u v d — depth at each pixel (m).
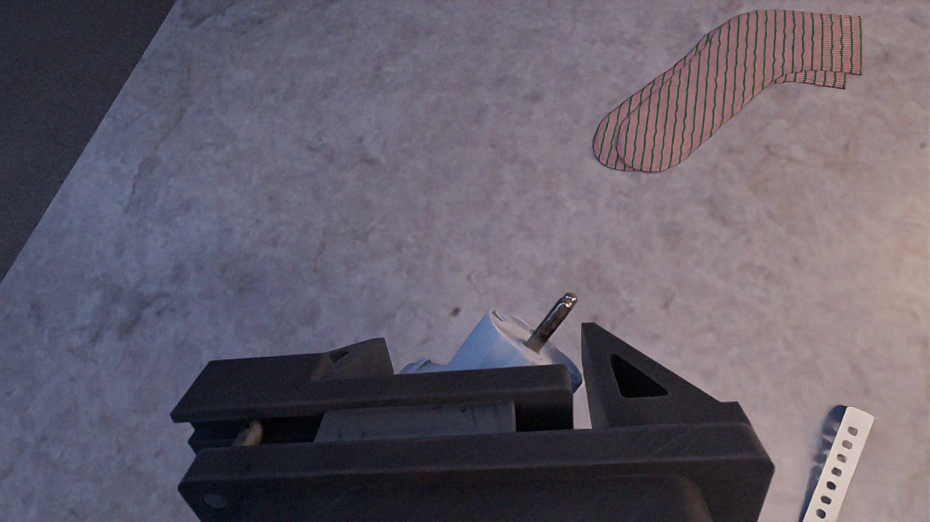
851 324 0.376
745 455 0.074
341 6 0.533
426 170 0.462
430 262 0.435
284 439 0.104
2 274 1.395
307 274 0.447
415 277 0.433
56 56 1.612
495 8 0.505
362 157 0.475
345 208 0.462
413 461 0.082
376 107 0.490
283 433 0.104
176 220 0.482
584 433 0.082
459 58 0.493
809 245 0.397
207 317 0.448
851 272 0.387
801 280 0.390
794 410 0.364
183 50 0.545
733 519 0.083
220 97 0.519
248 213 0.474
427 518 0.076
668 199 0.423
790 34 0.448
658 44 0.468
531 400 0.094
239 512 0.084
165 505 0.405
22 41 1.653
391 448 0.085
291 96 0.507
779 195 0.412
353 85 0.501
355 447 0.086
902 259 0.384
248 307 0.446
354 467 0.082
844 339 0.374
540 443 0.081
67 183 0.513
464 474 0.080
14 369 0.459
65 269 0.483
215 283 0.457
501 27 0.497
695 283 0.400
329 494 0.082
